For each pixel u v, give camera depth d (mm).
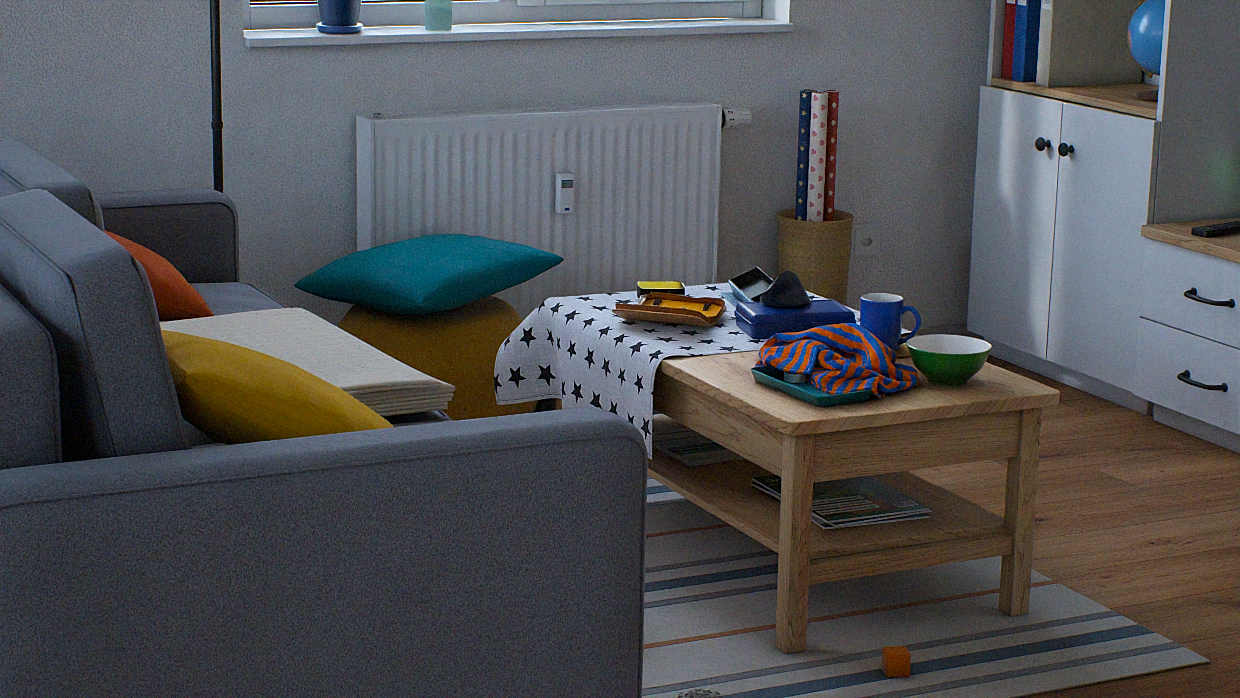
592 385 4370
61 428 3078
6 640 2710
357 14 5203
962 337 4071
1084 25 5680
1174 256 5212
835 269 5669
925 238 6015
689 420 4127
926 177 5975
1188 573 4329
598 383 4348
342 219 5281
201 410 2994
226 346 3138
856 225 5904
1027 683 3754
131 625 2769
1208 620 4081
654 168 5477
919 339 4062
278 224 5215
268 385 3042
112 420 2878
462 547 2949
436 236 5074
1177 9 5214
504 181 5310
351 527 2874
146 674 2792
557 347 4518
